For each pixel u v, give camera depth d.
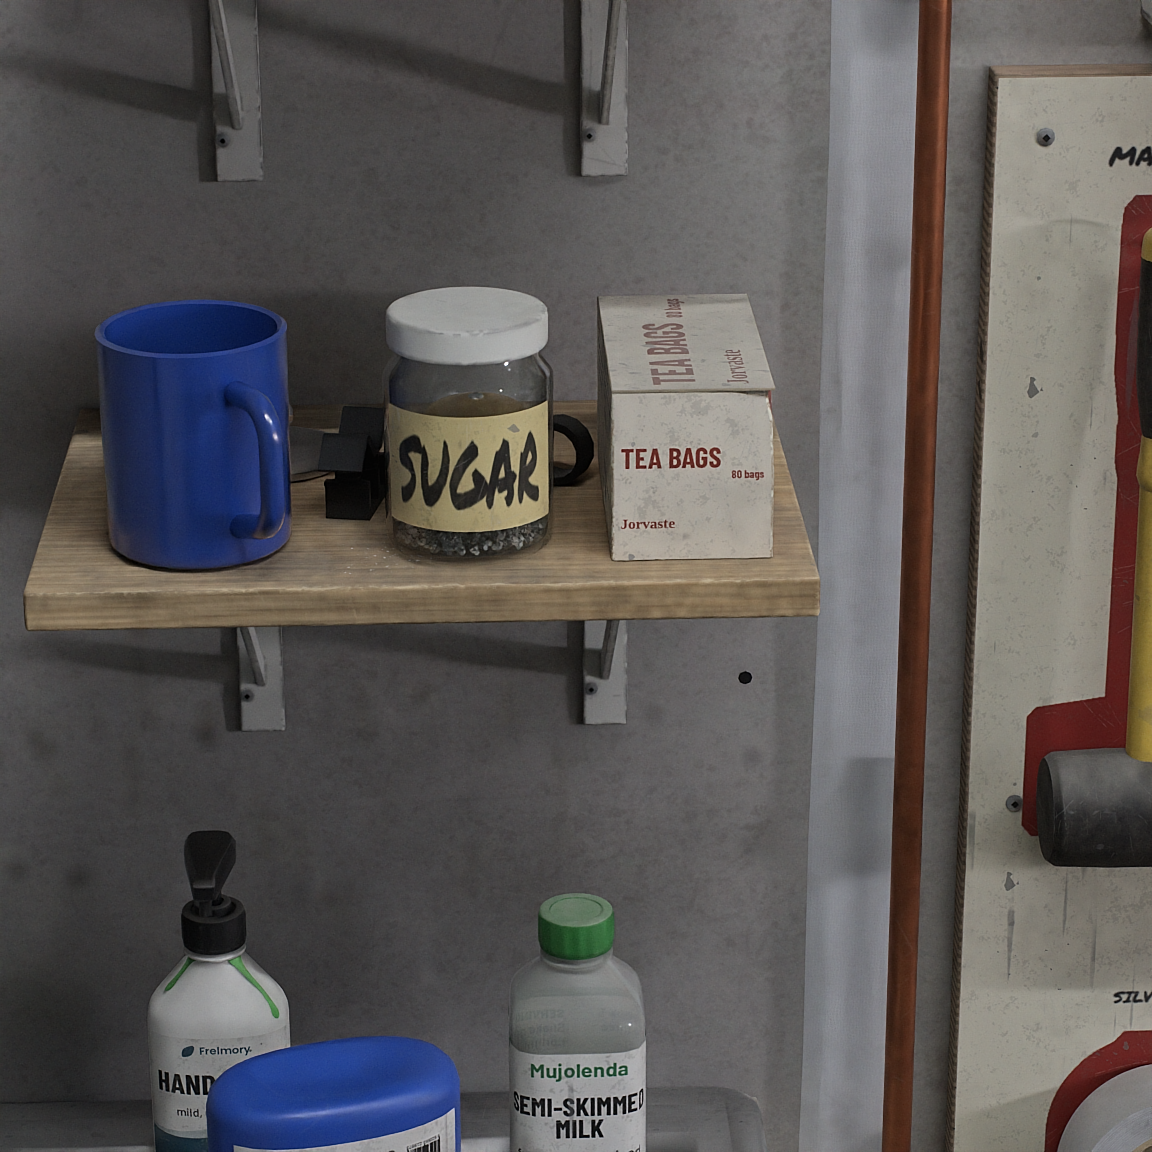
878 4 1.543
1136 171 1.557
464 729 1.669
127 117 1.549
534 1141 1.525
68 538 1.434
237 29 1.532
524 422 1.381
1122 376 1.593
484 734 1.670
